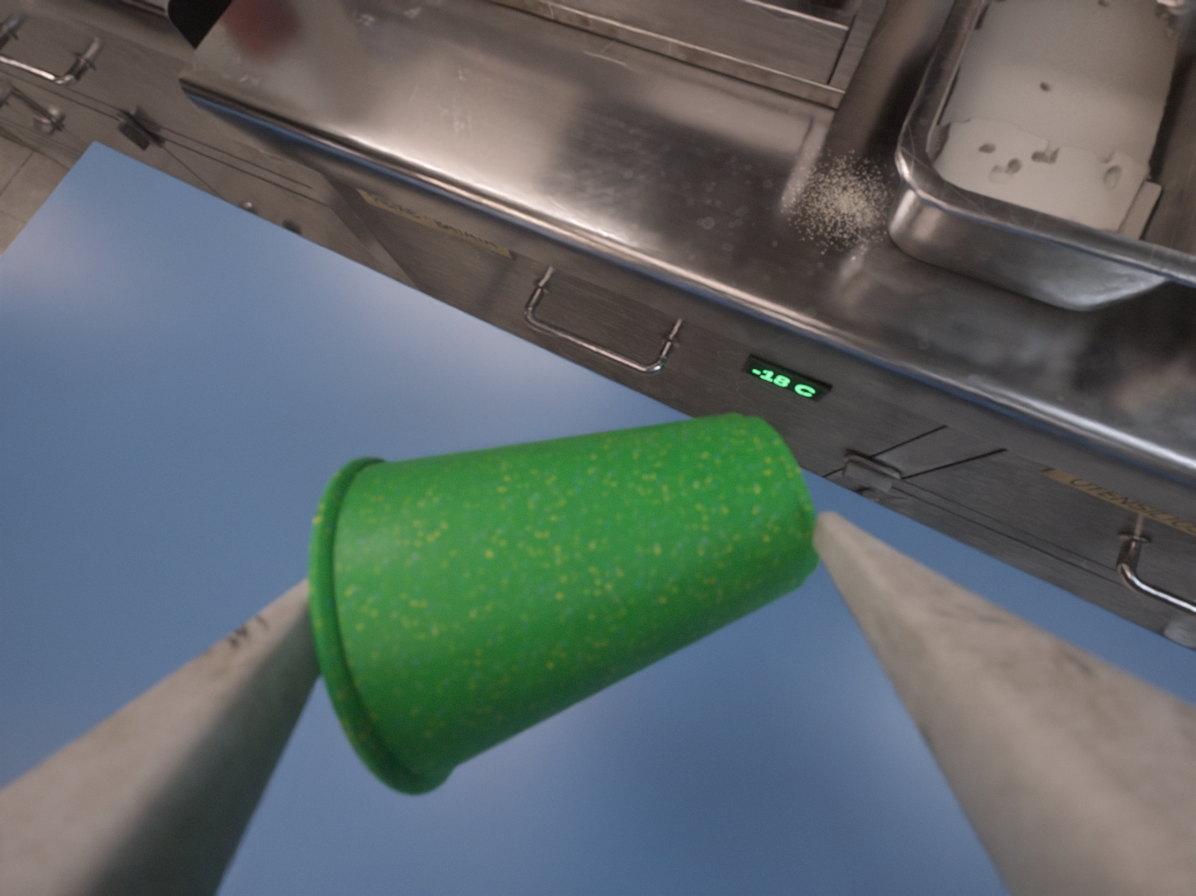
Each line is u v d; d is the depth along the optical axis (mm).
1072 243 202
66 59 583
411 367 346
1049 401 252
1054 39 286
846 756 275
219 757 68
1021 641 68
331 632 89
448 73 327
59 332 373
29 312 379
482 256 441
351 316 358
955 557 293
